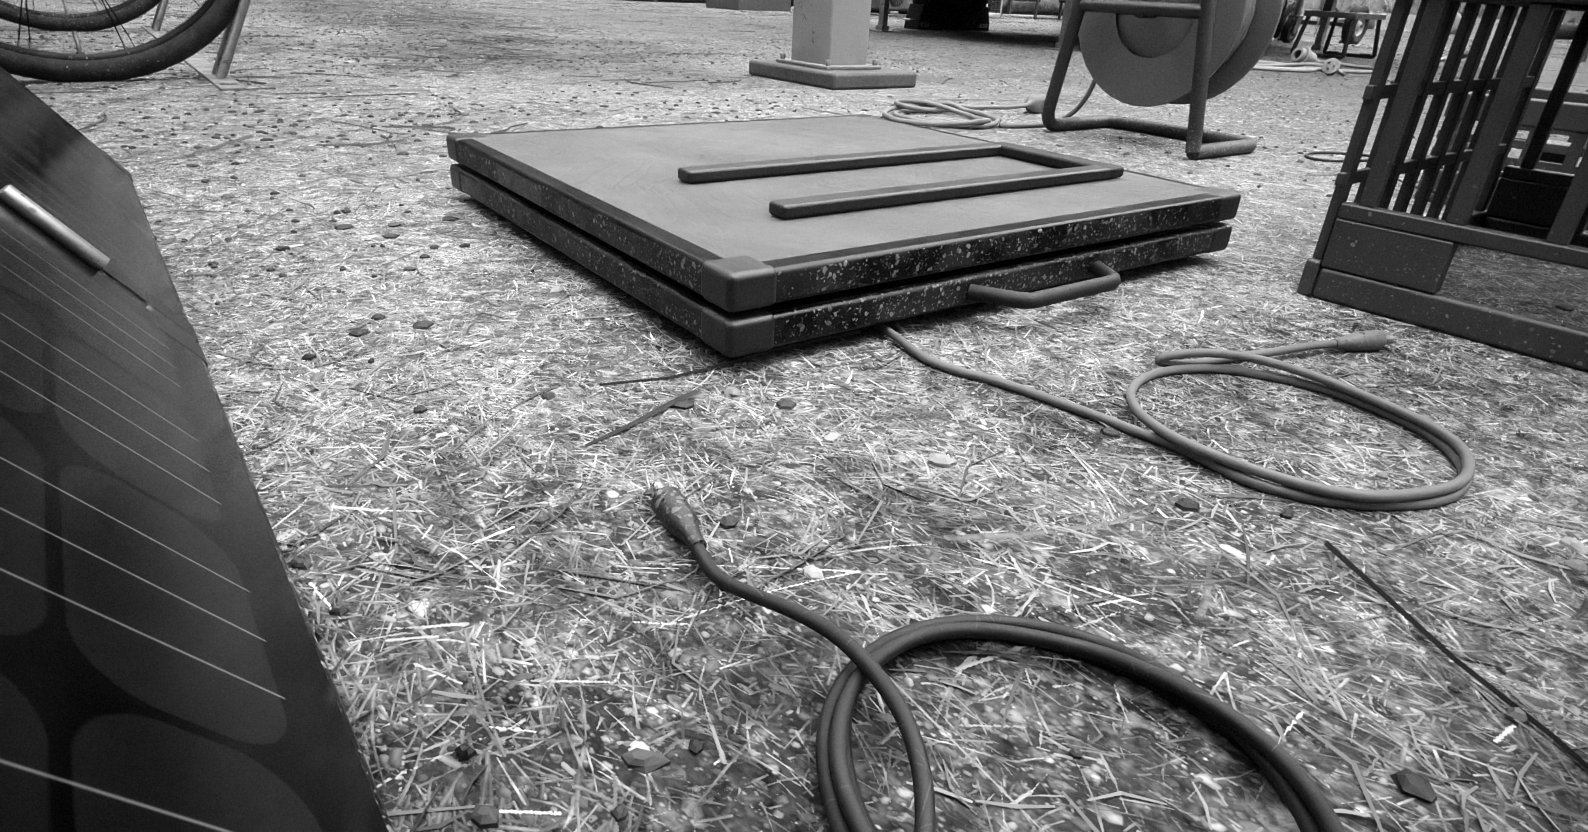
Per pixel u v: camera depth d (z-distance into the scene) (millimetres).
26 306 325
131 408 323
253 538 311
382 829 217
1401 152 733
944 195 692
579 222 648
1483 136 611
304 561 340
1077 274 686
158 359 403
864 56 2103
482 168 797
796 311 535
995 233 614
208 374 454
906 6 7657
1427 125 753
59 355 310
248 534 310
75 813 145
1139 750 277
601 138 882
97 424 286
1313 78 3053
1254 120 1835
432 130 1239
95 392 308
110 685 180
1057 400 504
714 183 713
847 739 269
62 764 152
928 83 2224
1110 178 817
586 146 837
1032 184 748
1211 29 1260
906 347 568
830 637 293
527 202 745
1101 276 669
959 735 279
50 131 691
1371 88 654
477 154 799
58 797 145
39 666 168
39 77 1484
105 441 280
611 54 2545
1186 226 782
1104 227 682
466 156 826
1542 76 2770
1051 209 686
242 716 209
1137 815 254
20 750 147
